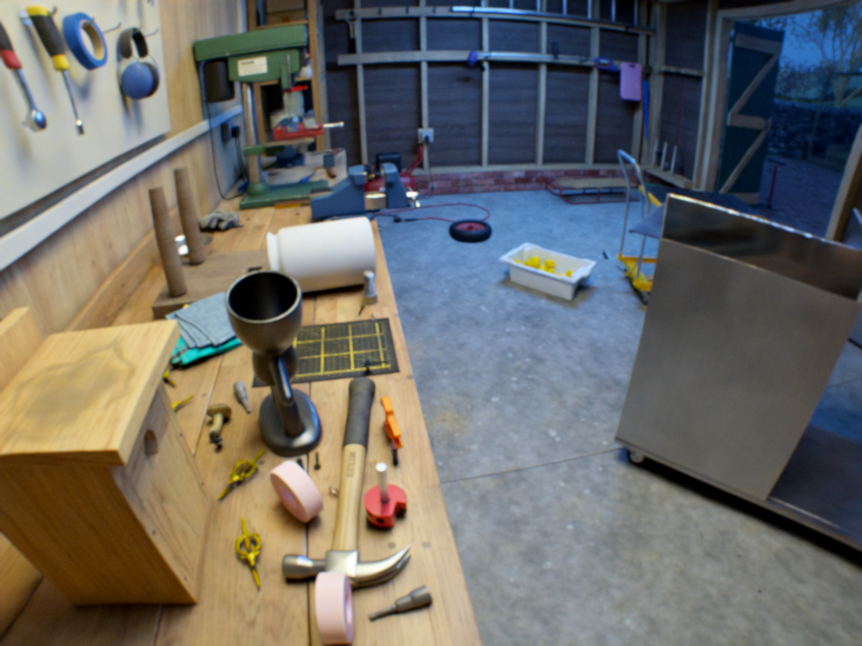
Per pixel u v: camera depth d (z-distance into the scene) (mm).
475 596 1275
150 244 1173
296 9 2669
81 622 375
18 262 620
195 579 421
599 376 2195
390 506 507
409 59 4115
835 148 8135
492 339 2499
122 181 994
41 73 636
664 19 4176
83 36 753
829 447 1469
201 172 1738
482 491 1638
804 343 1081
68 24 668
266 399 687
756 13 2954
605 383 2147
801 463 1422
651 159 4968
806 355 1086
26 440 277
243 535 486
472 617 412
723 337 1255
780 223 4335
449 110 4537
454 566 467
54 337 405
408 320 2684
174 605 404
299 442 612
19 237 597
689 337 1333
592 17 4201
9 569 418
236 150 2356
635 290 2955
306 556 456
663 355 1416
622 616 1165
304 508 485
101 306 879
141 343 396
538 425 1926
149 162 1163
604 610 1192
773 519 1375
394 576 457
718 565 1261
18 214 621
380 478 491
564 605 1224
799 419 1152
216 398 713
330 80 4199
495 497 1612
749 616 1095
